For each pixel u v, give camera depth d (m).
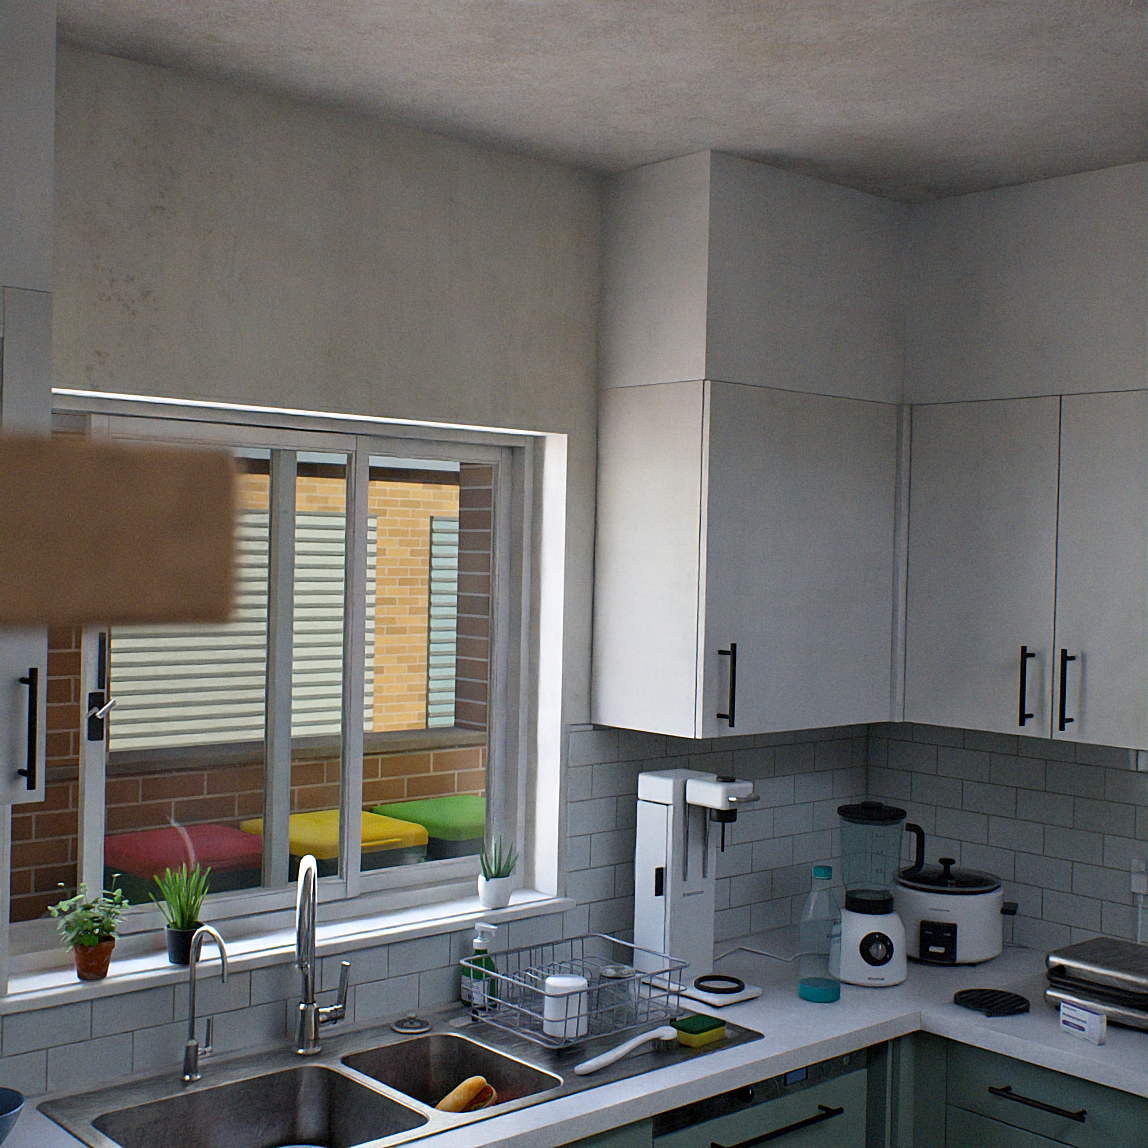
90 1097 2.481
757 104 2.729
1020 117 2.771
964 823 3.713
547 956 3.217
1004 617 3.263
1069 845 3.501
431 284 2.983
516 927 3.159
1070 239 3.168
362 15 2.316
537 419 3.172
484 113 2.825
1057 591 3.169
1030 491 3.218
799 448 3.219
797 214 3.216
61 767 4.871
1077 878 3.486
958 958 3.376
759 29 2.338
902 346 3.470
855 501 3.349
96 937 2.535
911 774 3.830
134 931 2.733
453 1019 2.942
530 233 3.147
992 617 3.285
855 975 3.223
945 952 3.366
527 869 3.315
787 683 3.213
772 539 3.169
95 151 2.522
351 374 2.866
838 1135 2.965
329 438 2.978
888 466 3.424
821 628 3.282
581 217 3.239
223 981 2.488
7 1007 2.433
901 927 3.260
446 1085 2.845
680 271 3.095
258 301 2.731
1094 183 3.129
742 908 3.623
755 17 2.286
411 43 2.440
